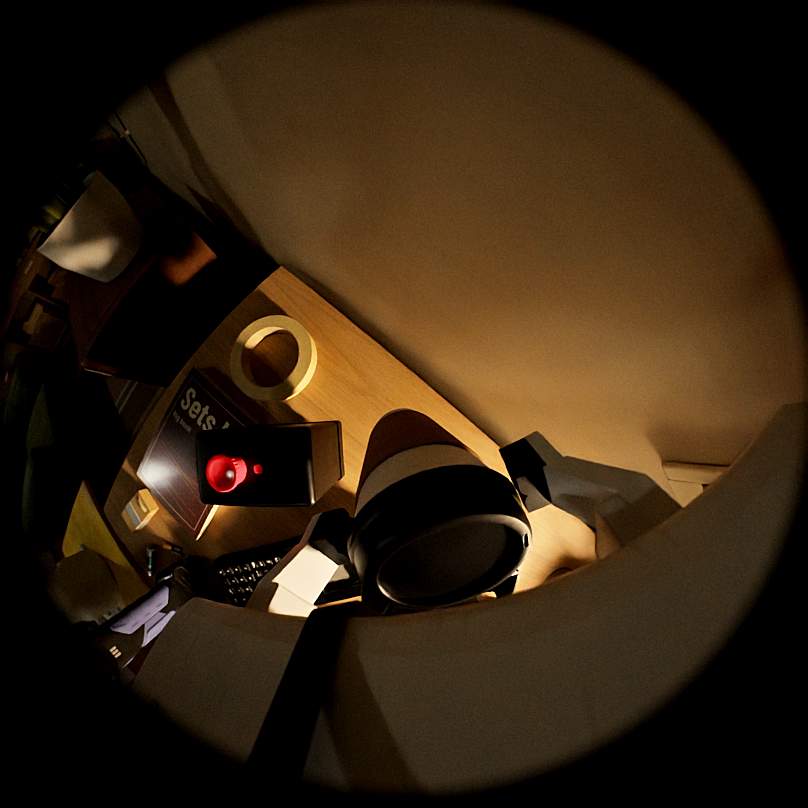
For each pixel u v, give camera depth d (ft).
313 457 0.387
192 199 1.145
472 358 0.570
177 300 0.882
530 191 0.172
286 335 0.799
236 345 0.708
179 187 1.079
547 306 0.284
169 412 0.647
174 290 0.829
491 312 0.382
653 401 0.243
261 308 0.801
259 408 0.747
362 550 0.174
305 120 0.215
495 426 0.873
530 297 0.294
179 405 0.658
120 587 0.563
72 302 0.516
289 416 0.758
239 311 0.787
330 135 0.230
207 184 0.685
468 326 0.468
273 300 0.812
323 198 0.389
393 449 0.268
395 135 0.193
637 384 0.251
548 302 0.277
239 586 0.559
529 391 0.498
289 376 0.719
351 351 0.822
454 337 0.548
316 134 0.237
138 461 0.627
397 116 0.166
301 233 0.600
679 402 0.204
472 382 0.693
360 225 0.406
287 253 0.848
